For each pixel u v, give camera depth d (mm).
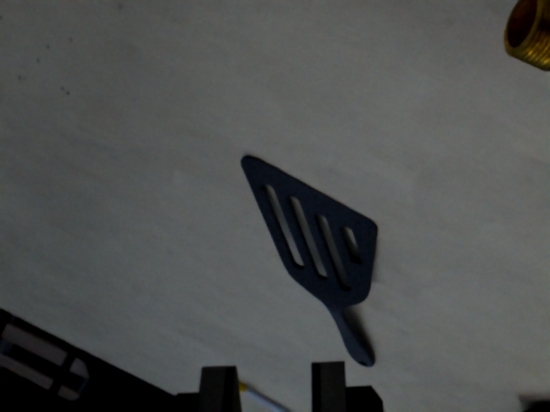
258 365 1074
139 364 1299
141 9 524
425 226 632
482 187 564
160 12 520
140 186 744
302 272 729
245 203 701
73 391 4374
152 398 6464
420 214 620
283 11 481
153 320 1074
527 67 453
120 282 992
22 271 1111
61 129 705
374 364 917
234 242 775
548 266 620
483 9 428
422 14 446
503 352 774
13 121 725
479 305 711
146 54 565
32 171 804
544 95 467
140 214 797
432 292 720
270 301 867
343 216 654
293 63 520
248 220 726
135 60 576
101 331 1217
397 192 606
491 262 644
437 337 796
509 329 730
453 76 480
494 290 680
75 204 835
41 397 8613
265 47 516
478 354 797
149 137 663
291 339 944
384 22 461
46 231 937
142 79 594
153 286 960
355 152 581
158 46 553
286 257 718
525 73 458
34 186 835
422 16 447
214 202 720
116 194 777
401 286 731
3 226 980
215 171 673
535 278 642
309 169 621
